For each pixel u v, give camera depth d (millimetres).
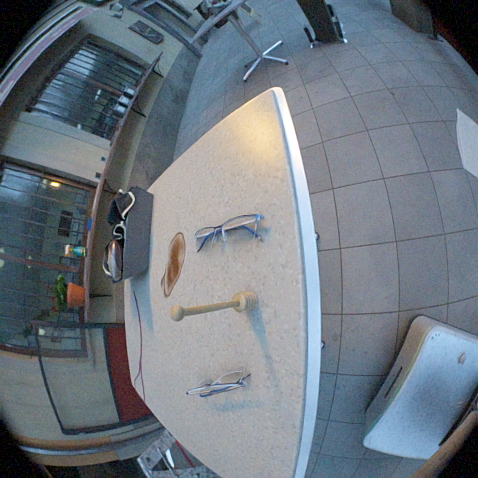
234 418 186
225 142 275
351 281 696
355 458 387
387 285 578
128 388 1223
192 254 287
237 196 238
